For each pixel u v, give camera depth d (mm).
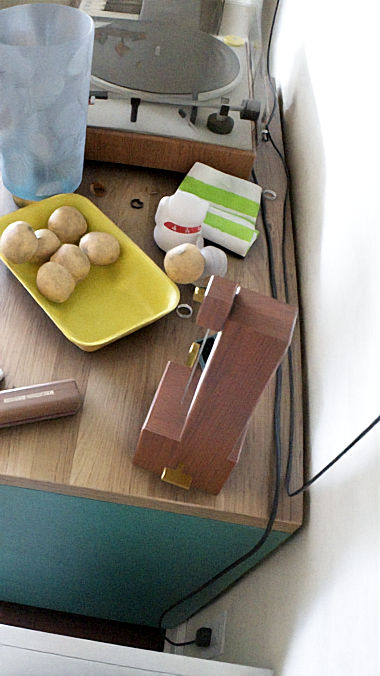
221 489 565
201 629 900
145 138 694
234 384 440
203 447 521
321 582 516
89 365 633
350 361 514
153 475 584
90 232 687
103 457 592
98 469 587
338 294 559
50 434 603
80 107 576
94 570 879
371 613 407
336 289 566
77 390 584
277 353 396
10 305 667
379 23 460
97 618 1254
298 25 772
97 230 678
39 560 884
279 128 807
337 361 548
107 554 787
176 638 1165
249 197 708
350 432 498
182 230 648
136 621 1215
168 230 654
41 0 1975
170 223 649
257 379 426
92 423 606
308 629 527
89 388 622
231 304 385
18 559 902
